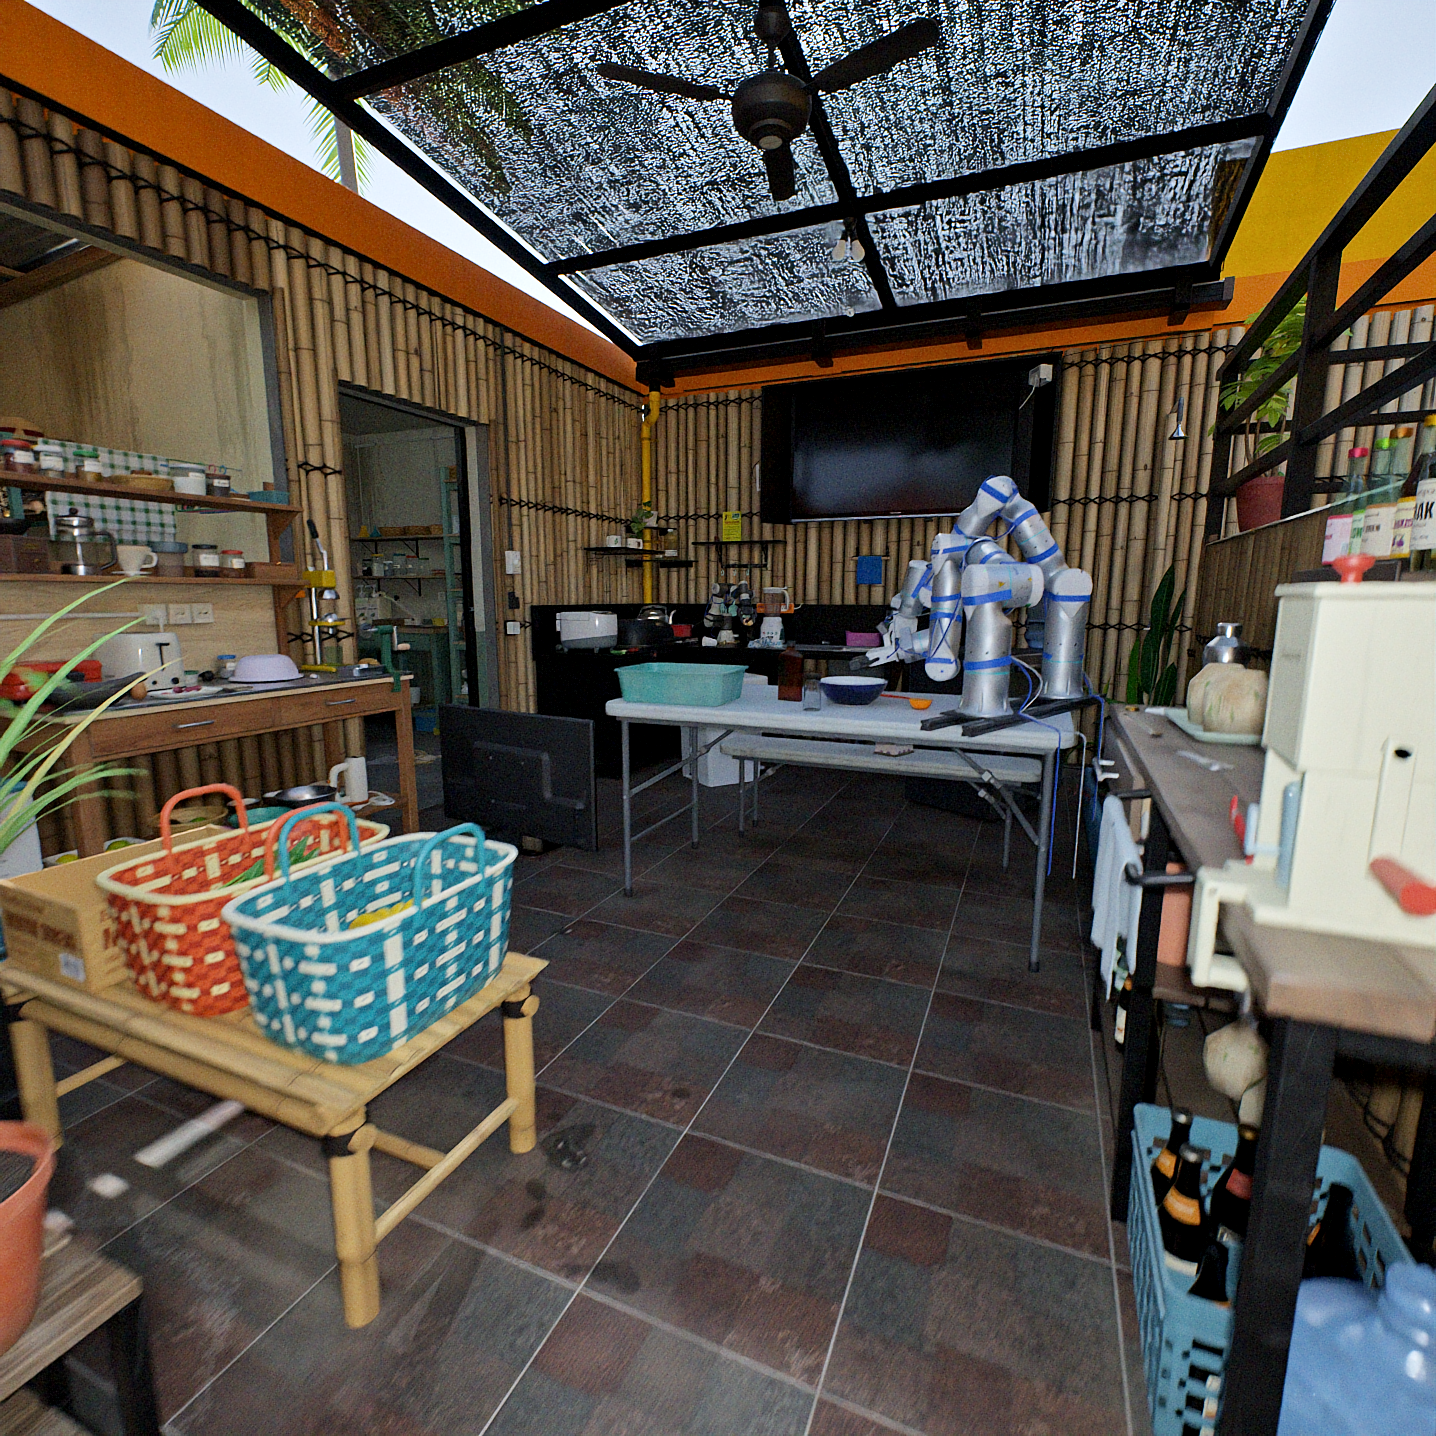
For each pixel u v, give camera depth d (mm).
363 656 6870
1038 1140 1553
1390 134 3883
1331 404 4106
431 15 2782
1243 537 2785
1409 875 519
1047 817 2165
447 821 3729
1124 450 4529
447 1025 1259
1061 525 4718
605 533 5353
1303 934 592
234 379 3167
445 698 6568
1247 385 3211
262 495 2853
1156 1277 1006
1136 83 2941
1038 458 4588
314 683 2683
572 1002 2075
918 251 4148
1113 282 4218
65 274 3417
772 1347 1125
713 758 4380
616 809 3943
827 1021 1985
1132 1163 1285
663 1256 1279
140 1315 815
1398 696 562
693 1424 1020
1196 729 1477
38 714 2051
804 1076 1758
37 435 3447
